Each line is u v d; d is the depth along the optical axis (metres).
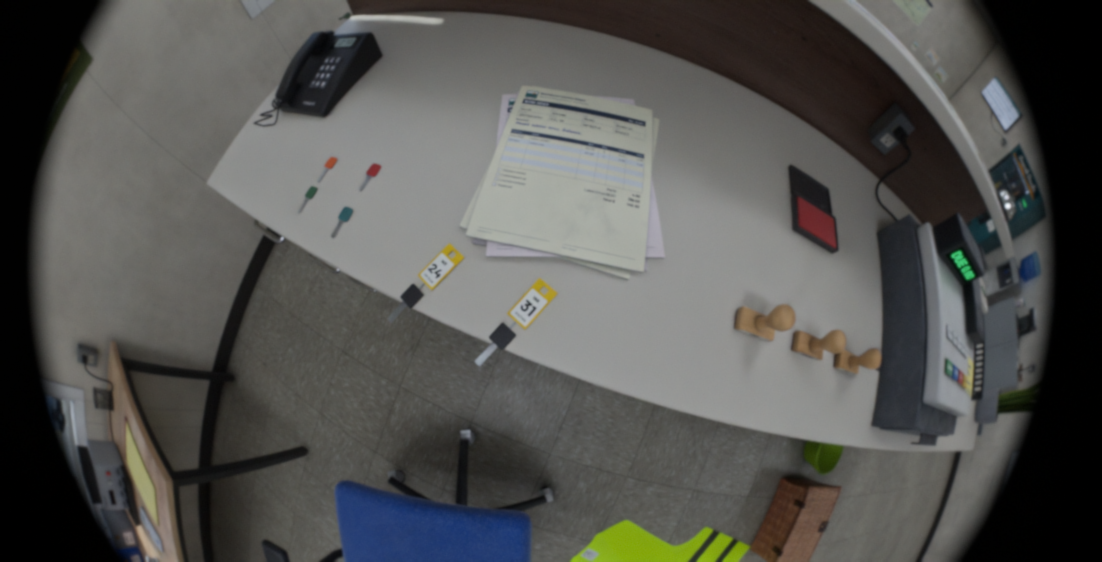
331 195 0.382
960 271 0.178
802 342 0.299
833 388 0.289
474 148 0.405
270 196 0.386
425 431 0.941
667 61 0.490
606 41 0.505
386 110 0.437
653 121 0.420
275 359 0.993
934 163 0.264
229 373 0.921
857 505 0.687
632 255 0.341
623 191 0.369
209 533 0.534
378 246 0.356
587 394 0.995
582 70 0.467
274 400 0.931
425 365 1.020
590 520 0.835
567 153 0.387
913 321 0.240
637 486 0.877
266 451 0.843
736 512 0.805
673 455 0.912
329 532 0.748
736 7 0.340
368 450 0.901
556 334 0.324
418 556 0.410
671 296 0.338
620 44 0.503
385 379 0.997
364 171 0.395
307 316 1.064
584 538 0.809
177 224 0.593
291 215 0.373
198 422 0.723
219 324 0.895
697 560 0.735
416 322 1.071
